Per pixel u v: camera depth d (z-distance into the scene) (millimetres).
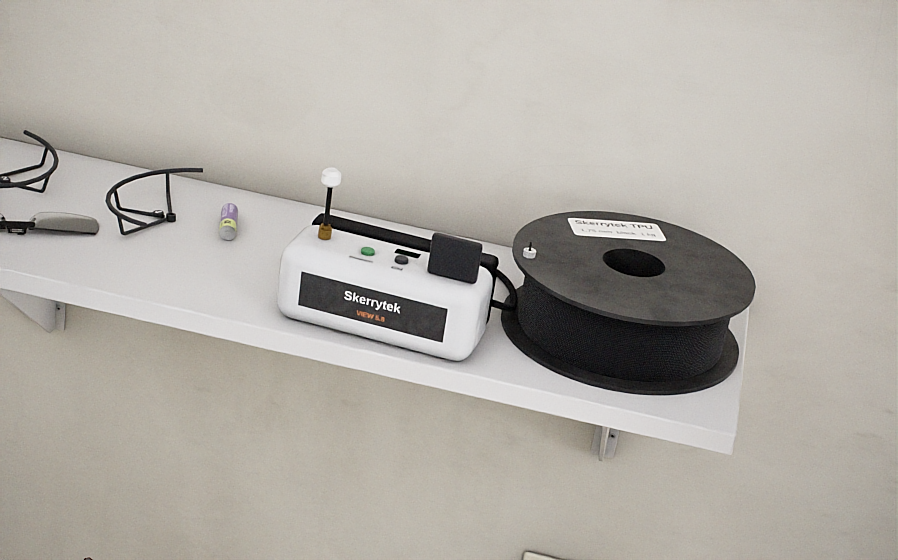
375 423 1558
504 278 1373
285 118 1444
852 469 1468
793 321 1420
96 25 1446
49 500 1685
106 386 1608
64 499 1680
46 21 1455
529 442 1530
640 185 1398
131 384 1601
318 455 1588
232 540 1655
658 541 1545
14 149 1490
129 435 1628
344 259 1229
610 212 1380
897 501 1472
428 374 1233
